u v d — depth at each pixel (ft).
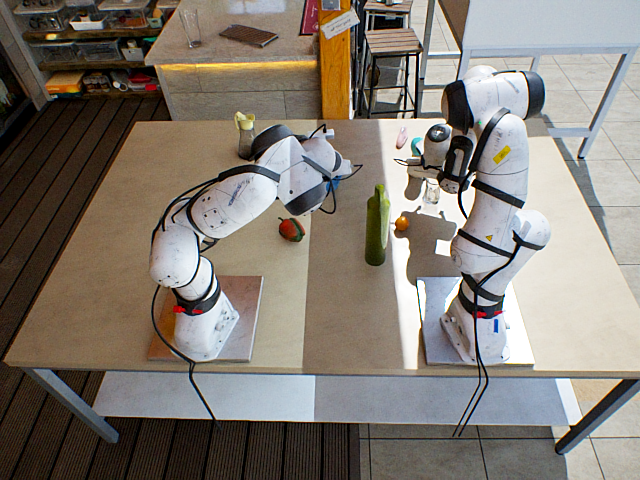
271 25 7.832
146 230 5.308
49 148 10.766
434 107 11.437
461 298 3.965
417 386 5.710
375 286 4.659
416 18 15.217
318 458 5.870
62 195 9.579
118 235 5.267
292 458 5.878
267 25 7.837
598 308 4.392
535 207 5.370
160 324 4.357
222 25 7.903
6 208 9.357
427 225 5.223
